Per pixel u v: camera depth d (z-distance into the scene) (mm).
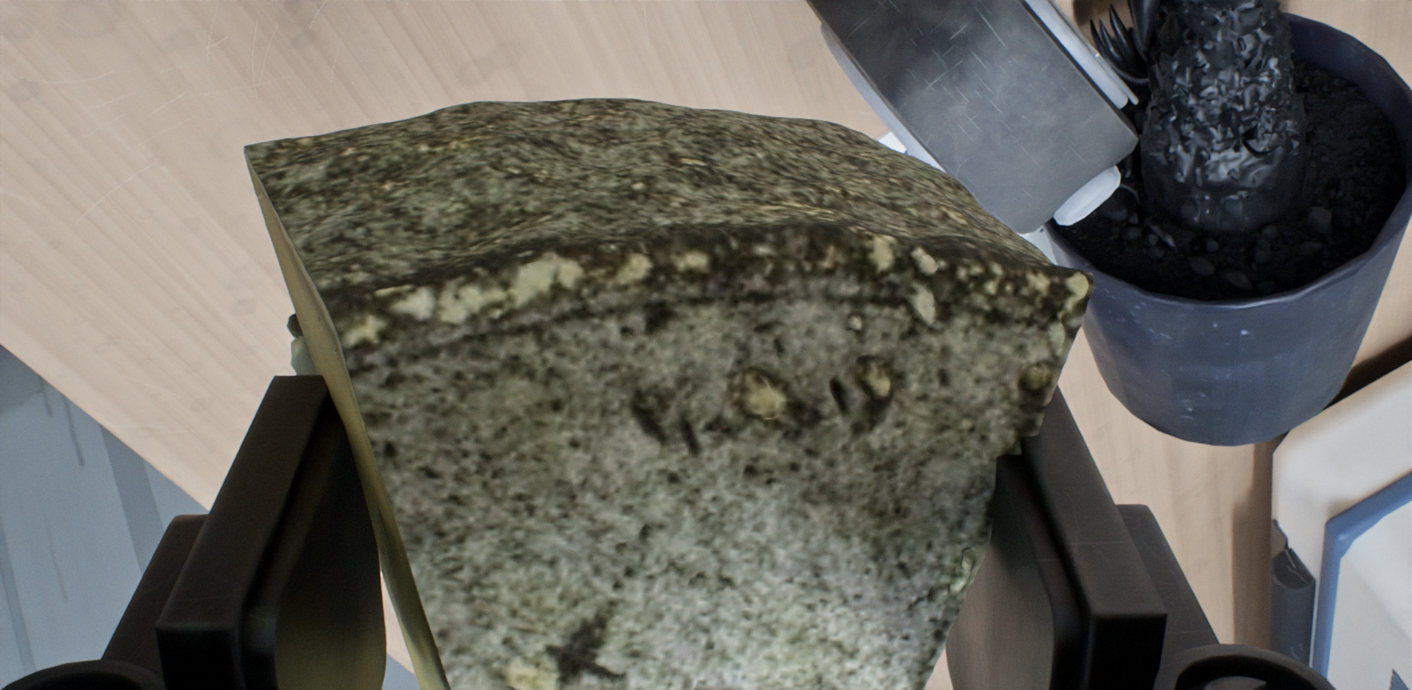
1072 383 539
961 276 126
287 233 122
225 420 377
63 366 343
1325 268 372
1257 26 340
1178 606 126
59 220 315
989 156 318
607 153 135
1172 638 122
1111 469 600
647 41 347
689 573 126
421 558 117
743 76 367
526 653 122
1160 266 382
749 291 120
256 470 127
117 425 363
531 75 340
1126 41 372
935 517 133
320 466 130
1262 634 816
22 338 333
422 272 113
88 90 297
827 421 126
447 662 120
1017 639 125
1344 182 385
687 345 119
